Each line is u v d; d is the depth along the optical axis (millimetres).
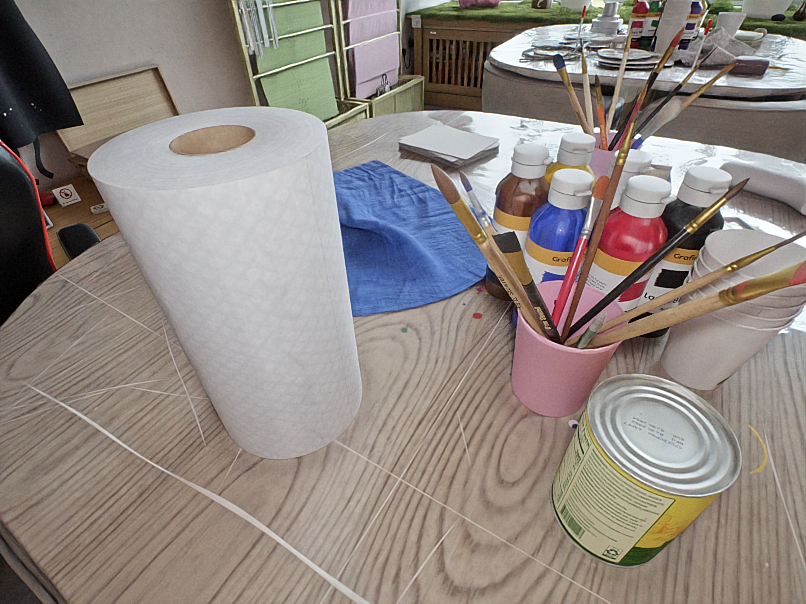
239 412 292
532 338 306
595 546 261
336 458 329
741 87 1099
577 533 269
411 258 511
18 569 309
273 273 222
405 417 356
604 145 549
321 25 2391
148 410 370
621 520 232
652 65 1270
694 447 221
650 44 1537
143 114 1776
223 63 2065
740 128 1103
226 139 249
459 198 241
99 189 199
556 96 1318
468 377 387
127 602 259
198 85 1987
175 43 1835
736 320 307
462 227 588
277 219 207
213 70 2030
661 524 222
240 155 208
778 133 1097
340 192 660
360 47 2723
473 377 387
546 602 253
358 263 530
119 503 307
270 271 220
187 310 230
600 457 224
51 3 1431
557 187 332
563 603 252
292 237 218
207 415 364
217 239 199
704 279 256
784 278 172
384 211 631
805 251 309
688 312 222
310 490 310
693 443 223
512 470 317
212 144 249
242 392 274
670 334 372
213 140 248
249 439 316
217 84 2071
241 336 240
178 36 1837
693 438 225
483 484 310
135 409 371
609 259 346
